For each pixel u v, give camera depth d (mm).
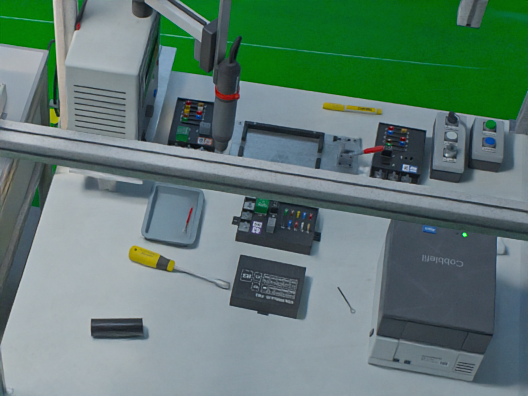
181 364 2455
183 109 2838
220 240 2643
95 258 2619
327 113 2863
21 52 3174
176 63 4373
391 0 4552
